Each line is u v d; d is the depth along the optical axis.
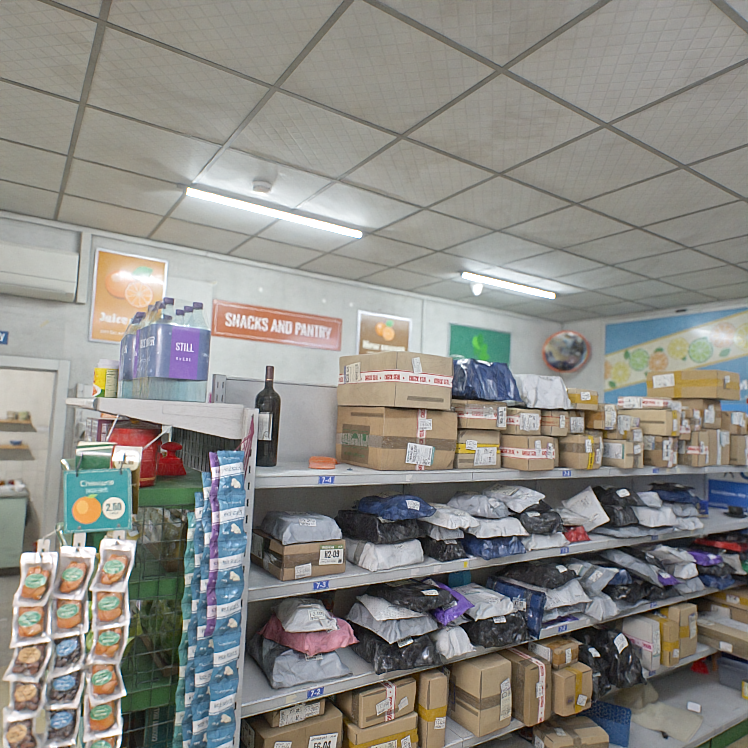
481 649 2.253
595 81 2.025
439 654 2.137
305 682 1.848
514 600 2.452
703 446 3.157
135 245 4.180
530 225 3.541
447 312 5.847
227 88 2.181
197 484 1.710
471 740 2.211
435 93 2.150
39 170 3.042
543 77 2.017
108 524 1.425
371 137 2.514
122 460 1.454
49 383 6.437
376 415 2.121
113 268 4.085
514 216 3.401
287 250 4.345
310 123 2.417
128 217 3.746
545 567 2.491
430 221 3.555
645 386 5.877
